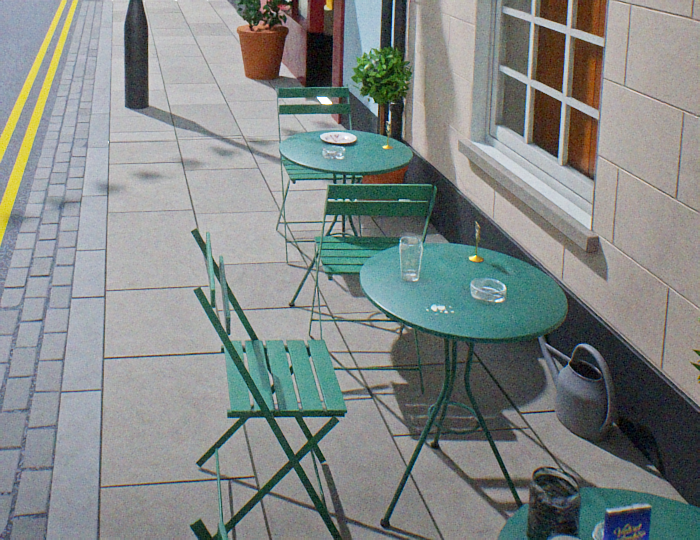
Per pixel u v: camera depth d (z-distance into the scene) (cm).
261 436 294.2
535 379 328.2
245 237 458.2
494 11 412.4
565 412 299.0
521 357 343.3
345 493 267.1
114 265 424.3
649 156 282.0
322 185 536.1
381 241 347.2
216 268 269.9
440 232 463.0
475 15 418.8
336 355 344.7
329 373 254.2
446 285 253.6
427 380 327.5
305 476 238.1
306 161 365.1
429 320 233.4
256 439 292.6
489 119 419.9
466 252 276.1
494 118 415.0
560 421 302.0
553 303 242.9
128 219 481.8
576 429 294.9
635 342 290.8
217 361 340.2
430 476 274.7
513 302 243.4
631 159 291.9
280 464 280.2
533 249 361.9
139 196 517.3
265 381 249.9
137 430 297.4
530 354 345.5
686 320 264.4
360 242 346.8
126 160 583.4
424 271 262.6
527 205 366.8
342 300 390.0
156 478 273.6
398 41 513.6
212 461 281.5
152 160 583.5
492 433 296.1
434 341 355.2
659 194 277.0
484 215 407.5
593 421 291.0
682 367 266.6
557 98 356.9
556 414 305.1
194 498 264.6
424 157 491.0
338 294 395.6
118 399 315.0
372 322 370.3
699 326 258.5
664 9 273.4
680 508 163.6
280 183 539.5
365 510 259.9
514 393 319.2
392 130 522.5
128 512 258.6
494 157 399.9
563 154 353.5
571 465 280.0
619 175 299.1
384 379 328.1
